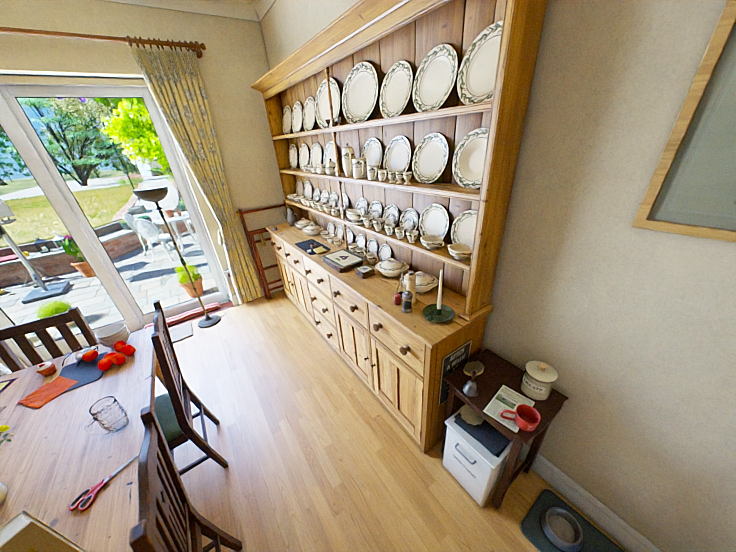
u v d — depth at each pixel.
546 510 1.397
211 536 1.231
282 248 3.006
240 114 2.836
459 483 1.578
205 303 3.556
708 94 0.695
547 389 1.224
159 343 1.247
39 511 0.938
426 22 1.221
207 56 2.530
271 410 2.106
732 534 0.955
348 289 1.874
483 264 1.264
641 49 0.767
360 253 2.147
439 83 1.238
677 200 0.797
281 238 2.811
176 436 1.479
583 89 0.894
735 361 0.815
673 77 0.737
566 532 1.347
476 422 1.423
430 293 1.634
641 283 0.934
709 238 0.764
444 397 1.578
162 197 2.516
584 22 0.841
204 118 2.576
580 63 0.879
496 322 1.497
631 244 0.922
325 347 2.706
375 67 1.561
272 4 2.348
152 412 0.875
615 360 1.078
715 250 0.776
